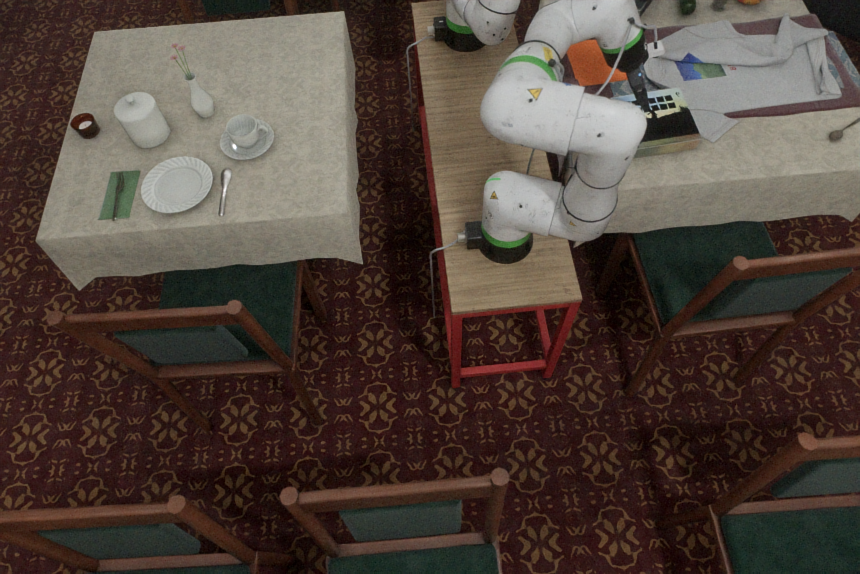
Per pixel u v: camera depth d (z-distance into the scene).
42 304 2.326
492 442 2.013
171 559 1.463
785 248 2.338
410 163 2.604
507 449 2.000
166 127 1.691
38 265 2.413
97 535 1.174
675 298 1.720
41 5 3.212
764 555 1.393
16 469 2.022
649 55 1.442
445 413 2.066
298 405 2.097
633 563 1.823
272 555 1.605
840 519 1.425
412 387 2.115
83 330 1.327
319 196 1.591
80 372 2.184
